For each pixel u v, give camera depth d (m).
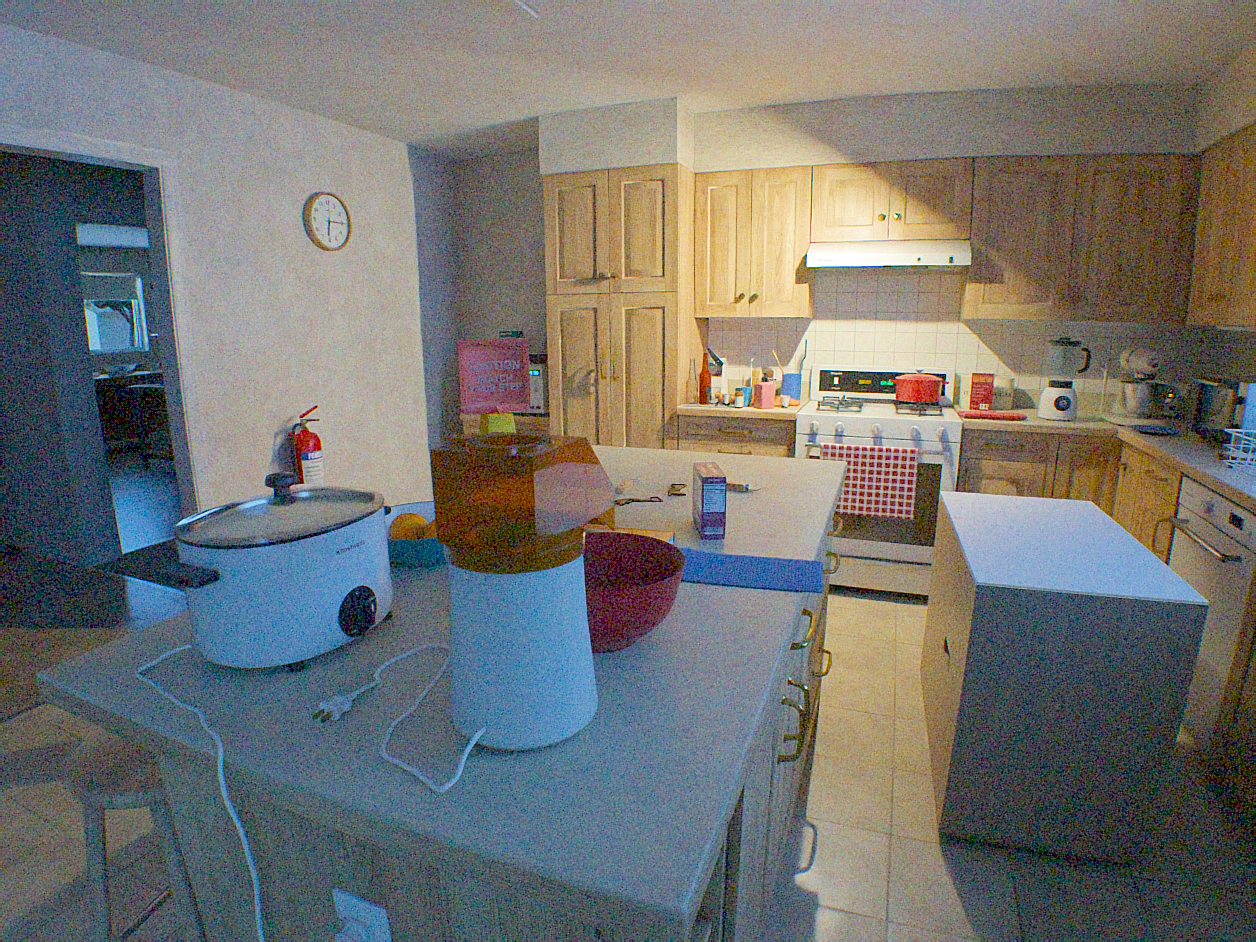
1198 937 1.325
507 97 3.150
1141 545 1.747
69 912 1.418
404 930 0.638
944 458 3.050
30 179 3.252
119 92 2.349
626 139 3.307
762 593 1.093
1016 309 3.099
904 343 3.609
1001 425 2.949
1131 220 2.838
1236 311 2.340
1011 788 1.600
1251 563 1.684
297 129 3.175
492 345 2.297
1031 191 2.969
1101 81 2.712
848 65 2.727
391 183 3.843
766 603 1.054
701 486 1.349
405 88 2.966
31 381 3.593
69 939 1.344
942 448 3.044
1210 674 1.849
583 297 3.599
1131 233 2.849
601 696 0.793
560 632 0.678
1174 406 3.045
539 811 0.599
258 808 0.686
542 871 0.531
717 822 0.584
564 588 0.675
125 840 1.673
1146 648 1.429
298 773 0.644
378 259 3.807
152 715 0.731
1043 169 2.929
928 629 2.375
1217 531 1.899
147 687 0.791
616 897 0.508
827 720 2.291
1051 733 1.540
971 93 2.956
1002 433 2.984
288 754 0.673
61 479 3.660
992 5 2.101
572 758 0.676
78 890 1.487
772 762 1.204
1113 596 1.434
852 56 2.626
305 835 0.664
